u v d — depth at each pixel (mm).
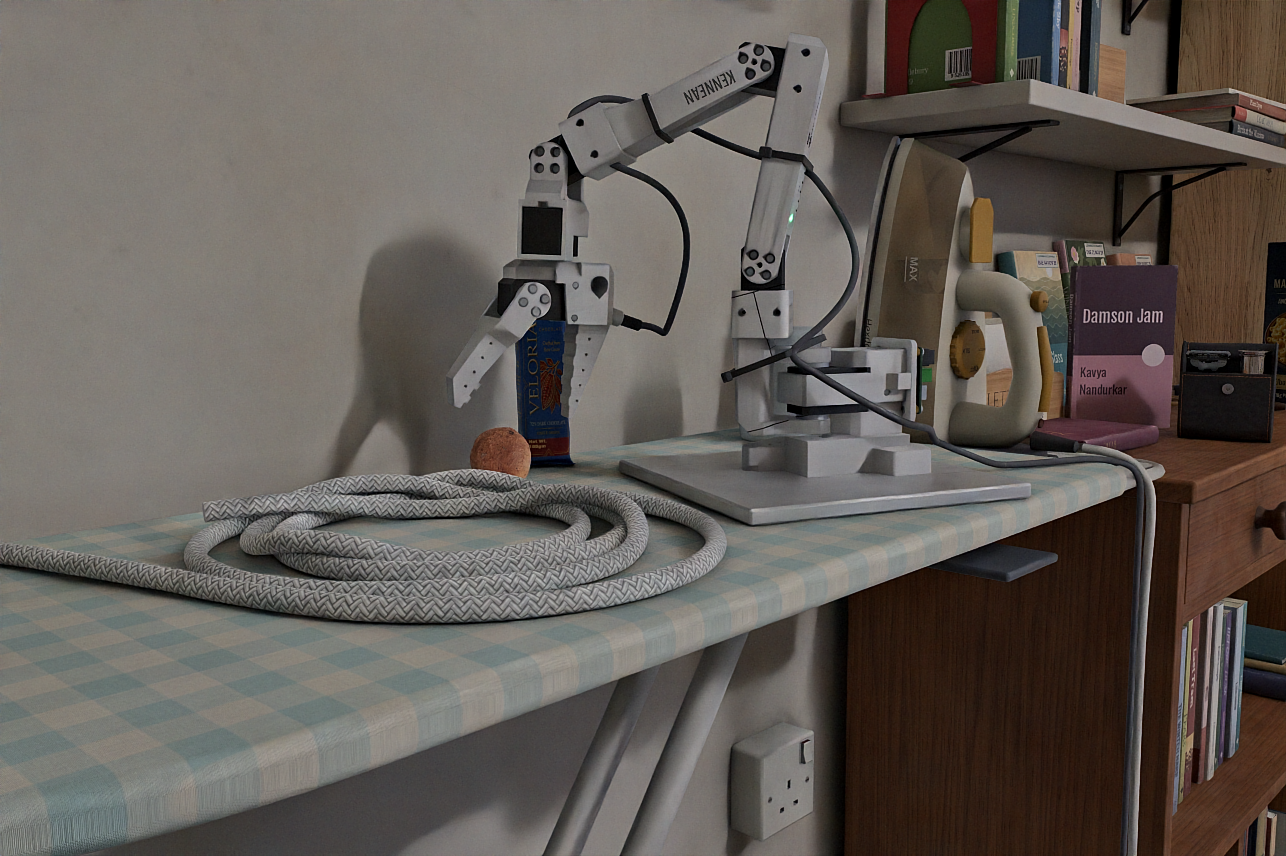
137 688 362
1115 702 1003
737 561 519
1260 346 1161
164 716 339
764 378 685
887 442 701
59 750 314
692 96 667
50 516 627
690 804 1057
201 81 669
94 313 636
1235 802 1207
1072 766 1036
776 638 1135
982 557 712
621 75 916
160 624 429
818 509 604
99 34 625
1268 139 1537
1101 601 1003
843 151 1151
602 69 901
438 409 812
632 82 926
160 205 657
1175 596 959
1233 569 1067
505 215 842
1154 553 968
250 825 731
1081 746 1028
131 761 307
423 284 794
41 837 286
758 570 503
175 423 674
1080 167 1565
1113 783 1011
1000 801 1089
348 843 786
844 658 1229
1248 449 1103
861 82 1164
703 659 681
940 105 1063
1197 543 984
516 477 648
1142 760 991
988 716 1089
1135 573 816
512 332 694
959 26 1074
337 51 731
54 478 627
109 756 310
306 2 713
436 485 636
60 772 300
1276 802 1689
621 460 754
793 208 683
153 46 647
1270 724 1416
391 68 761
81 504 639
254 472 713
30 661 388
